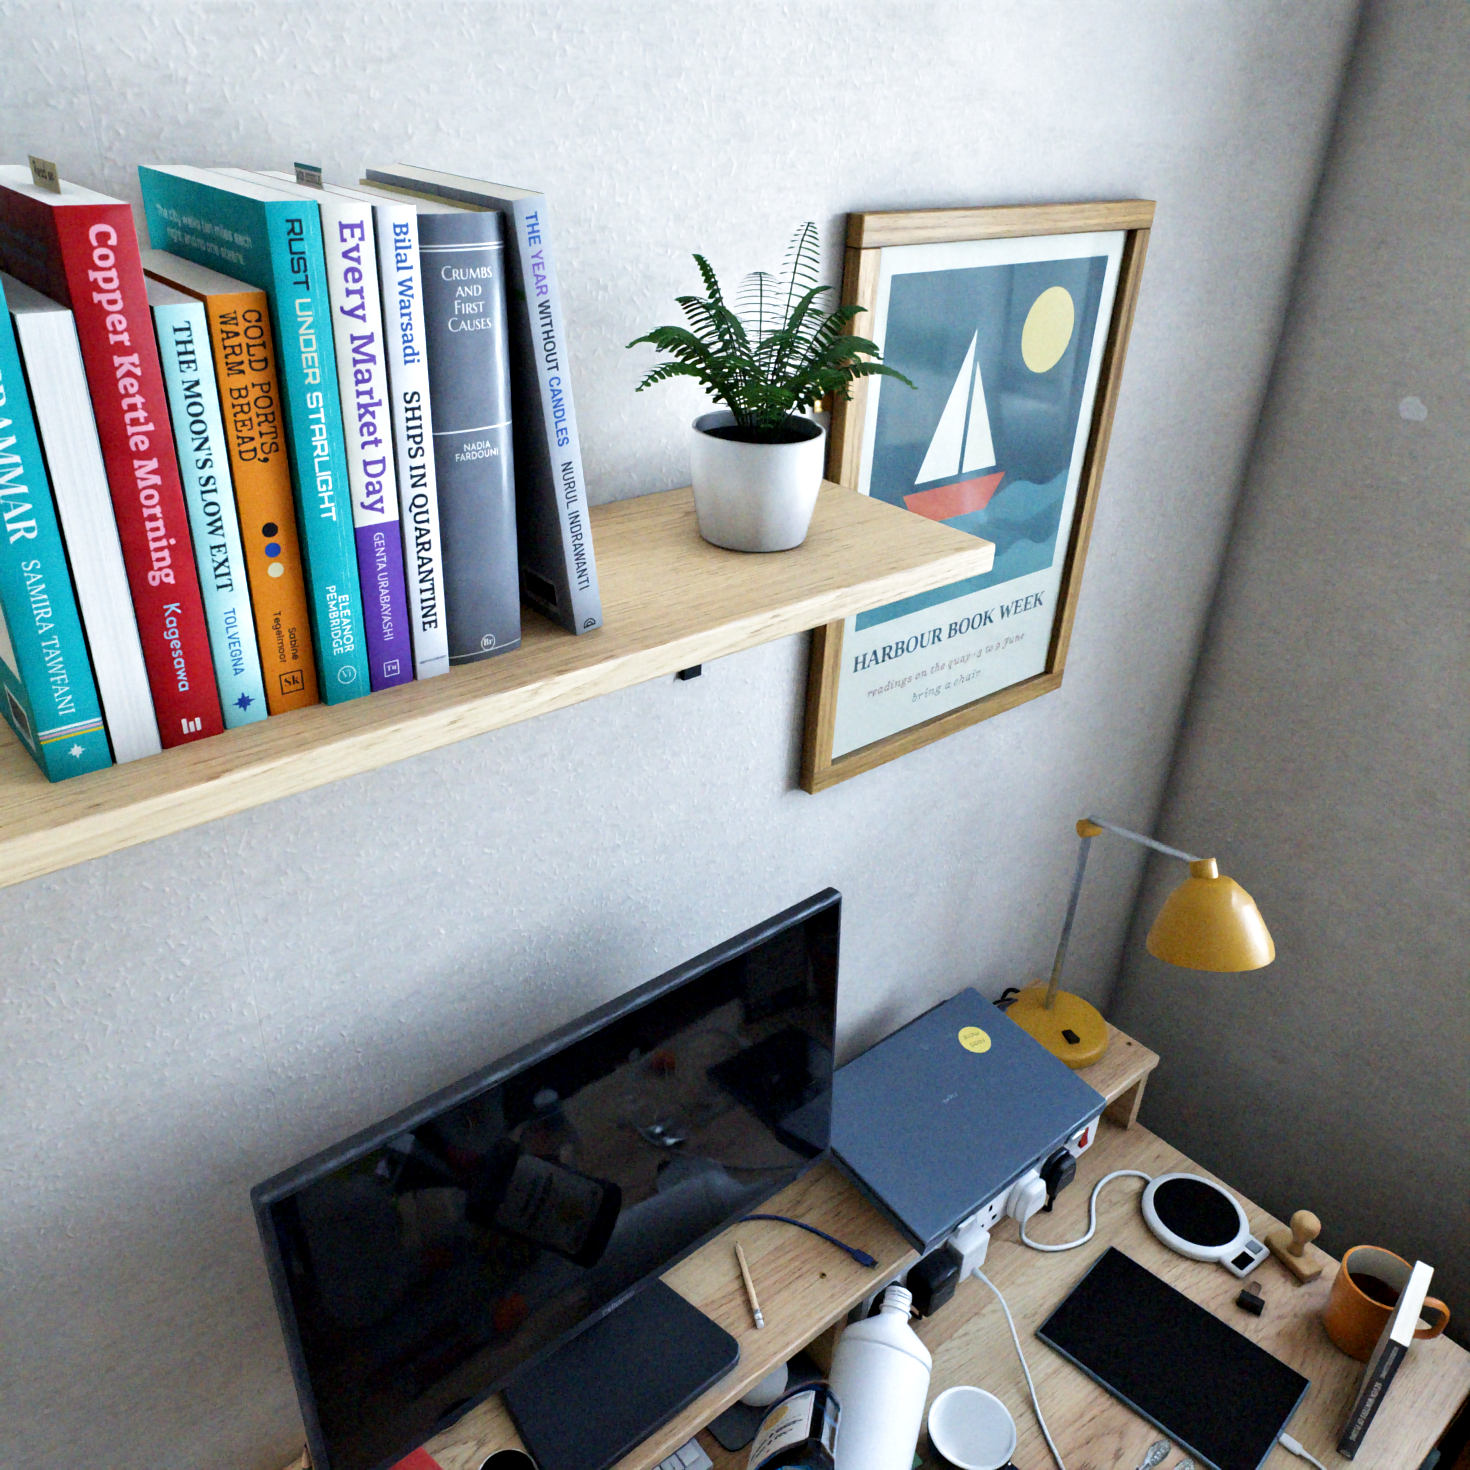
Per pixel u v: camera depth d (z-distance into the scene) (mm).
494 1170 925
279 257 524
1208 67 1203
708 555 842
